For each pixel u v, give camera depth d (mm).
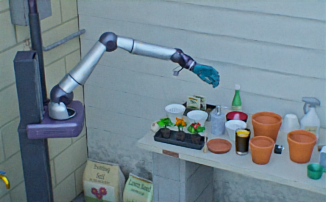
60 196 3767
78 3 3535
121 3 3394
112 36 2805
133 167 3830
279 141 2954
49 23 3335
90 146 3933
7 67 3086
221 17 3134
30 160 2928
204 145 2926
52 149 3591
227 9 3102
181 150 2883
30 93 2795
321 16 2878
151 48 2871
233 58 3189
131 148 3775
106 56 3588
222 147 2890
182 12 3231
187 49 3302
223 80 3270
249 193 3483
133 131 3712
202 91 3365
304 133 2802
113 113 3739
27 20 3003
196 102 3172
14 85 3163
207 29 3195
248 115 3224
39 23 2877
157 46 2888
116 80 3622
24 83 2772
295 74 3055
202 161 2820
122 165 3868
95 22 3532
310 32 2937
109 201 3738
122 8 3402
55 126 2835
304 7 2902
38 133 2841
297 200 3340
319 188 2579
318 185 2589
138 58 3484
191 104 3194
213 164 2796
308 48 2977
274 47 3060
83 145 3902
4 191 3252
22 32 3140
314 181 2618
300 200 3331
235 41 3150
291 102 3134
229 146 2887
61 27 3442
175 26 3280
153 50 2874
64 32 3478
